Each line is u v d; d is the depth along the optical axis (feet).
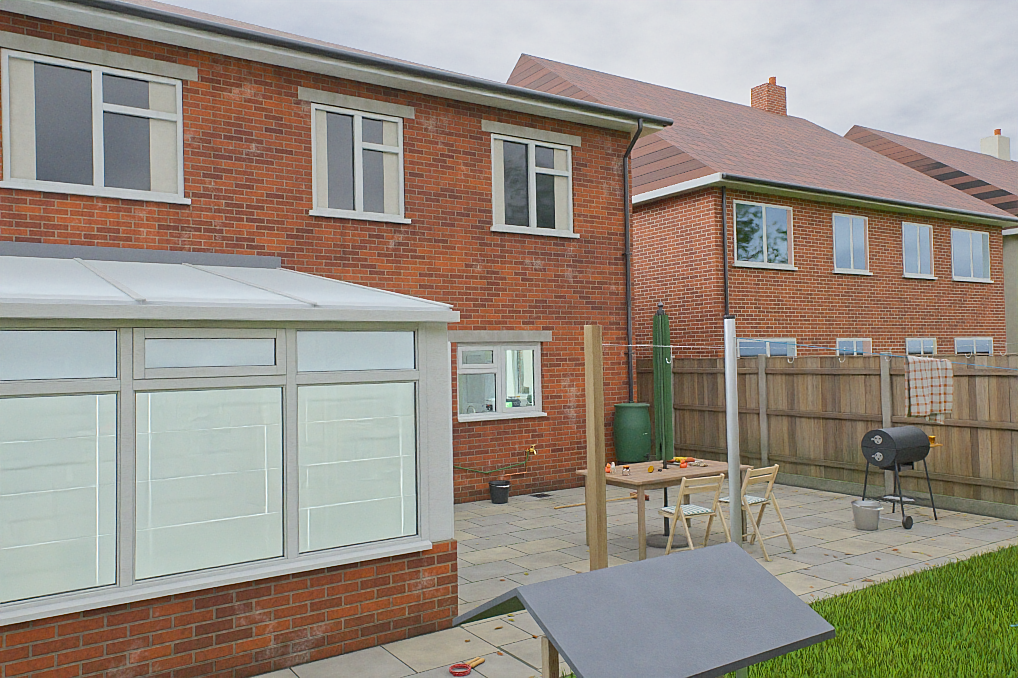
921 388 13.696
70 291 15.314
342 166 31.151
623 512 30.617
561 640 3.574
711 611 4.027
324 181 30.696
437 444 18.020
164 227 27.225
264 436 16.139
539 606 3.752
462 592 20.614
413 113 32.642
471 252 33.948
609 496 34.146
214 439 15.605
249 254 28.759
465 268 33.753
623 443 36.409
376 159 31.964
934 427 30.834
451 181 33.532
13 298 13.508
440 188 33.225
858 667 15.399
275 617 15.783
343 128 31.236
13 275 17.919
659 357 25.688
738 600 4.168
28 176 25.351
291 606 15.964
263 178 29.146
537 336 35.694
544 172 36.389
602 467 15.526
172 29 26.549
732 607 4.100
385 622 17.064
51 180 25.707
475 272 34.022
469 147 34.089
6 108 24.980
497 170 35.150
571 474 36.484
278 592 15.831
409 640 17.209
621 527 27.970
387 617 17.093
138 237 26.770
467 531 27.814
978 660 15.735
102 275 19.199
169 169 27.629
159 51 27.376
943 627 17.574
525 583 21.298
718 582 4.276
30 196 25.136
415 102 32.727
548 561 23.531
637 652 3.619
